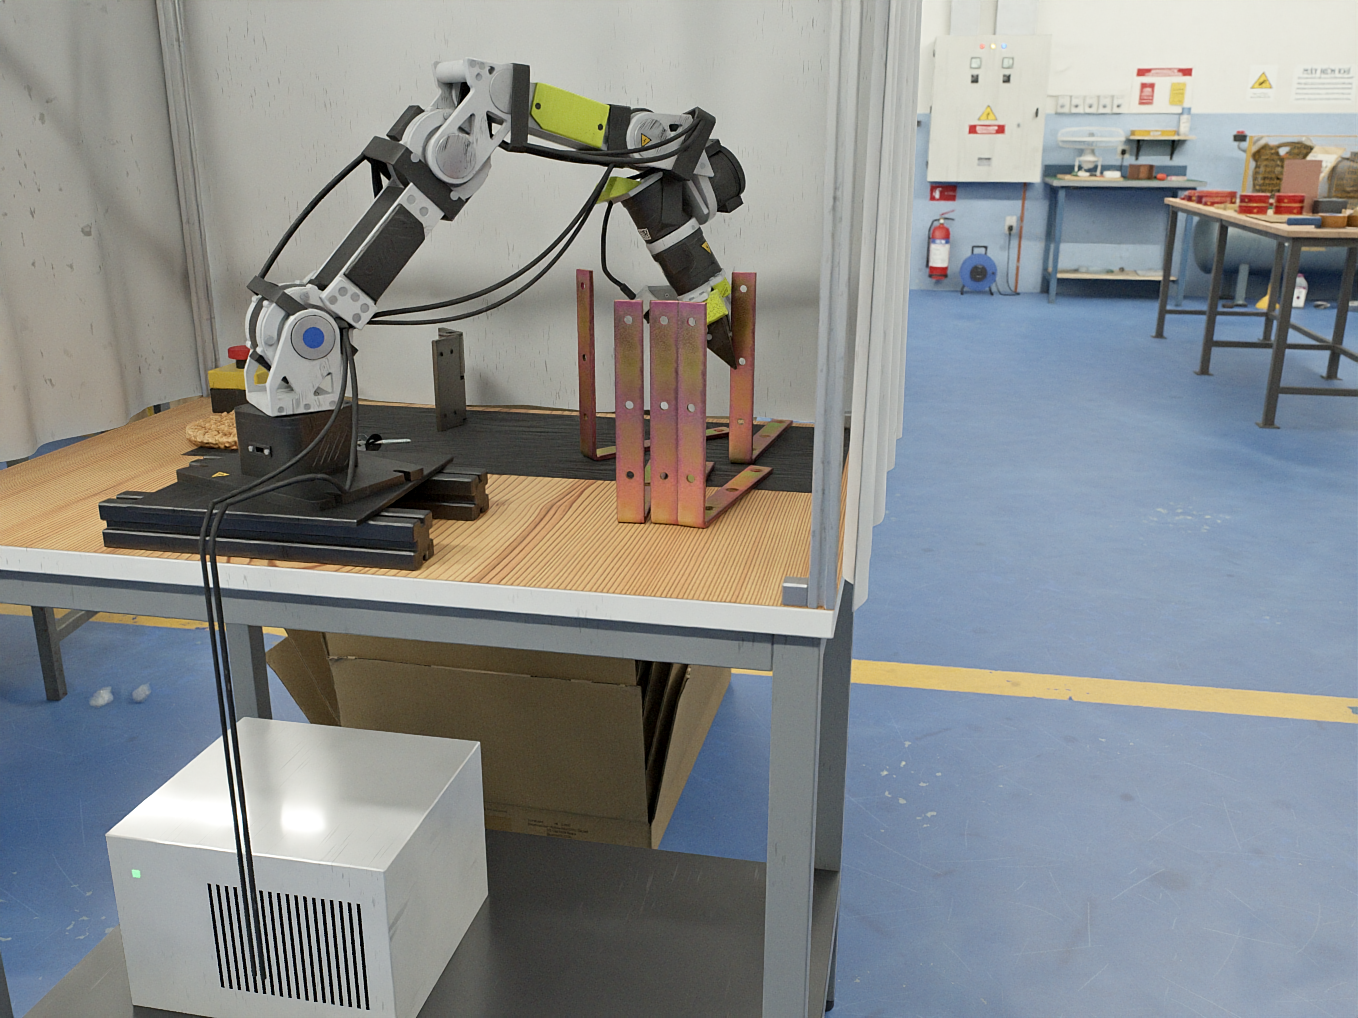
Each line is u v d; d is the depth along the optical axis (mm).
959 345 6874
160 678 2677
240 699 1710
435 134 1022
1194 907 1894
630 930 1474
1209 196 6299
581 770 1964
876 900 1909
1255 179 8143
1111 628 2958
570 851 1635
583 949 1440
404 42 1447
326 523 957
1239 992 1707
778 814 968
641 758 1925
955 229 9138
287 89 1510
